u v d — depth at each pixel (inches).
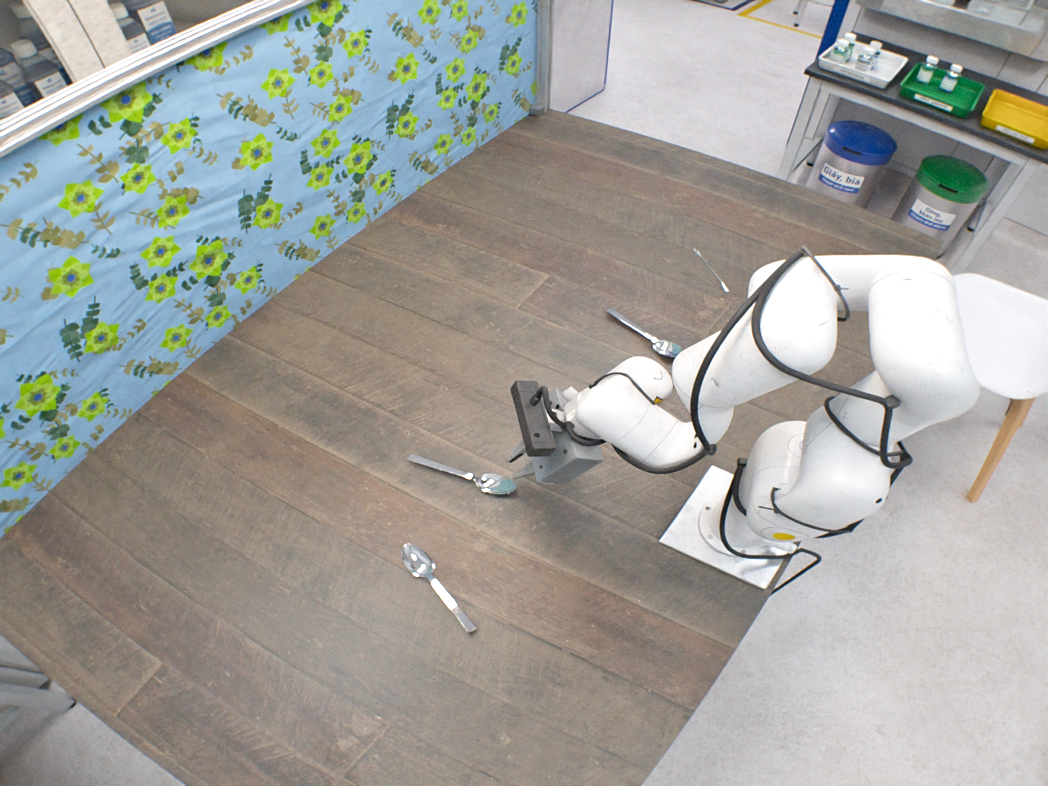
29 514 42.46
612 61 132.21
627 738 35.28
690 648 38.36
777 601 67.60
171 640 37.94
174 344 47.52
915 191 89.82
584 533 42.67
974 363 64.42
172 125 36.37
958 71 73.41
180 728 34.81
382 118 51.90
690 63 132.88
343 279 55.16
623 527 42.91
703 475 45.06
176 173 38.91
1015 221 99.01
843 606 67.08
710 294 54.48
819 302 24.24
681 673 37.48
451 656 38.07
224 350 50.88
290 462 45.35
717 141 114.38
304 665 37.47
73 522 42.26
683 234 58.65
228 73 37.20
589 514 43.42
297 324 52.36
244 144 42.09
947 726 58.98
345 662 37.68
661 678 37.33
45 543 41.26
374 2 42.70
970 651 63.50
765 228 59.46
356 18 42.47
